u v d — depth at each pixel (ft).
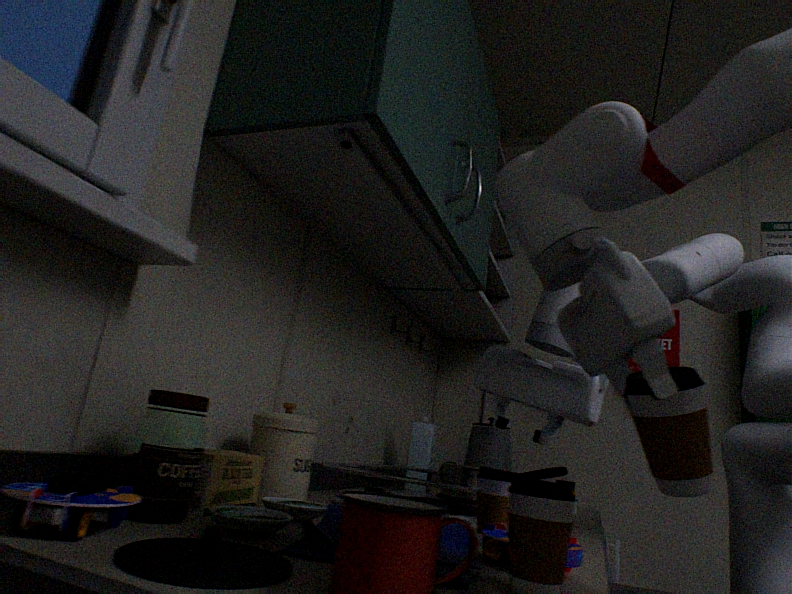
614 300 1.374
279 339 3.424
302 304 3.672
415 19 2.769
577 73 5.884
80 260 2.093
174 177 2.537
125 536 1.701
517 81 6.153
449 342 6.833
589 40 5.403
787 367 2.763
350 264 4.344
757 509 2.687
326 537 1.880
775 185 5.966
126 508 1.829
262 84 2.643
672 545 5.381
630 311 1.345
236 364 3.026
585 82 6.004
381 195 3.038
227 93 2.716
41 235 1.943
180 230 2.587
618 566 5.337
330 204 3.357
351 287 4.377
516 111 6.692
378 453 5.052
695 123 1.794
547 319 2.571
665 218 6.298
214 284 2.830
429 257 3.917
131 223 1.926
